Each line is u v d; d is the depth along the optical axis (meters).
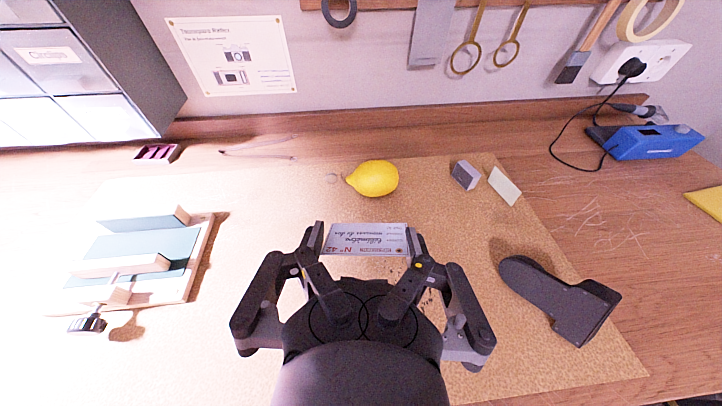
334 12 0.447
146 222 0.388
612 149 0.557
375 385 0.076
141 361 0.301
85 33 0.325
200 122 0.567
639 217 0.452
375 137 0.608
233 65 0.497
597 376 0.294
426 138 0.606
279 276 0.163
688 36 0.556
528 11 0.481
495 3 0.451
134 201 0.466
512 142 0.597
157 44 0.456
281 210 0.454
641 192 0.493
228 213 0.449
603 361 0.304
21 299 0.348
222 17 0.434
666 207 0.468
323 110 0.595
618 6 0.491
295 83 0.541
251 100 0.561
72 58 0.333
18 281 0.369
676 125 0.539
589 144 0.594
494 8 0.470
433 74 0.560
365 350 0.085
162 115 0.456
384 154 0.565
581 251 0.406
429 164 0.538
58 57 0.331
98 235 0.399
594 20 0.507
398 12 0.458
